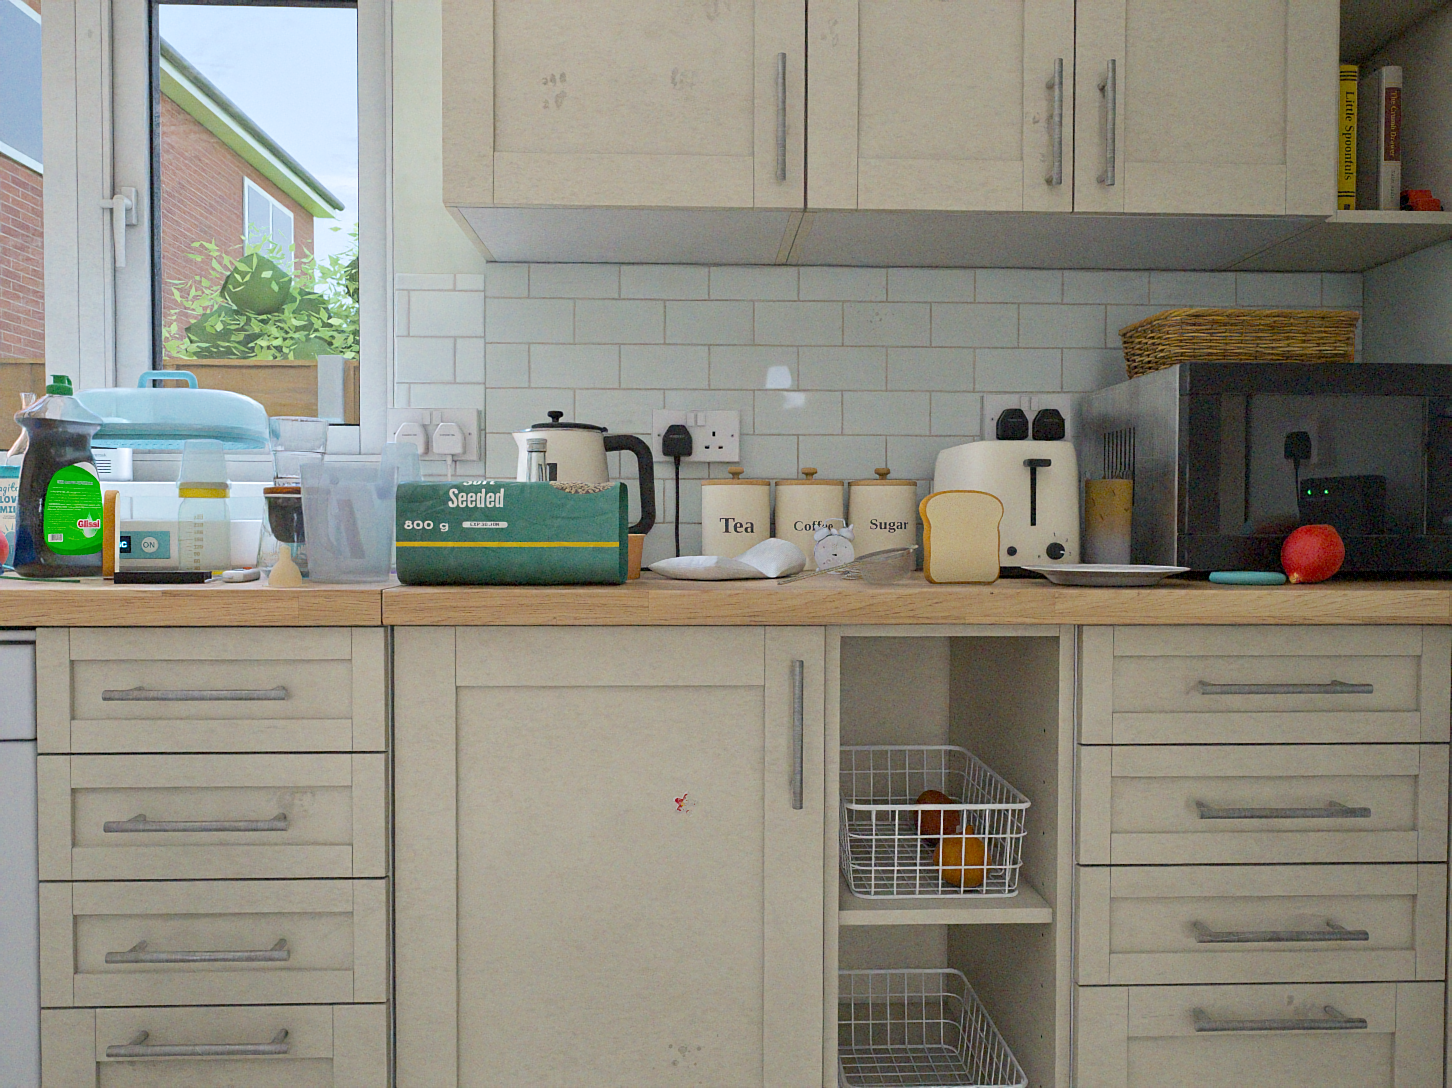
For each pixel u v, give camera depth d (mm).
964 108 1503
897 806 1321
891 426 1825
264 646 1211
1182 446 1422
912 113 1500
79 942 1219
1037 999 1365
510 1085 1261
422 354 1796
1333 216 1550
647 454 1610
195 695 1166
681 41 1485
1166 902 1286
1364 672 1289
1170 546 1457
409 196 1794
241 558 1592
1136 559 1568
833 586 1276
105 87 1916
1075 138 1503
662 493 1813
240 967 1227
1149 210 1509
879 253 1735
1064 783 1290
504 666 1241
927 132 1502
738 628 1250
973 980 1672
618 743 1256
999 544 1328
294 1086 1233
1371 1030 1292
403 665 1236
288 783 1216
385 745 1222
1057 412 1775
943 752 1681
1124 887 1276
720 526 1695
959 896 1338
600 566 1260
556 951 1259
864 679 1824
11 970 1217
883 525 1699
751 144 1493
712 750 1260
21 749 1211
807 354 1817
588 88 1482
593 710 1254
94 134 1917
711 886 1264
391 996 1247
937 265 1814
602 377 1804
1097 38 1500
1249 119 1519
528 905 1256
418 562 1258
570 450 1556
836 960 1284
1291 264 1801
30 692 1207
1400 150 1623
